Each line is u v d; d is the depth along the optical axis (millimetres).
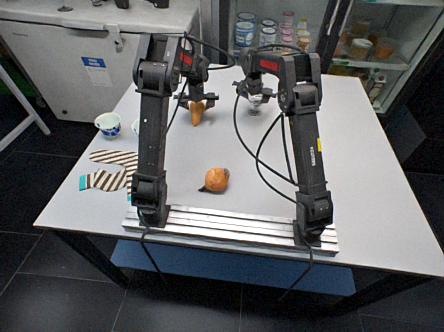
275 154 888
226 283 1277
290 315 1192
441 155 1653
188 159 856
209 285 1268
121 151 863
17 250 1354
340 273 1111
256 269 1109
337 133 978
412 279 702
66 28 1432
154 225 639
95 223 685
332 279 1092
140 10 1496
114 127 860
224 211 681
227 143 916
